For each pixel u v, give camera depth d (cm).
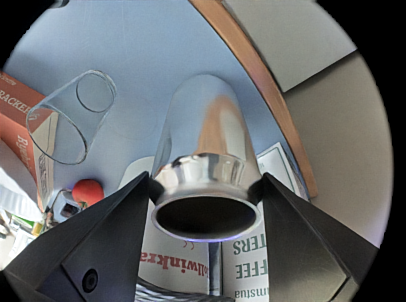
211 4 9.6
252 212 9.7
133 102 16.7
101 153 22.7
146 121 18.5
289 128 17.4
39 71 13.3
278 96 14.8
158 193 8.0
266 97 15.1
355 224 19.6
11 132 13.0
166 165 7.6
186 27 11.2
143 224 9.0
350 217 20.8
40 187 22.3
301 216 5.1
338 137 28.5
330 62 32.2
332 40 27.9
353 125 26.4
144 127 19.1
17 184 13.7
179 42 12.1
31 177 18.3
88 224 5.1
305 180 24.1
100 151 22.4
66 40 11.4
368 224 17.8
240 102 15.9
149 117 18.1
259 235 15.5
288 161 17.9
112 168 25.1
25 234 92.2
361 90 26.8
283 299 5.4
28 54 11.6
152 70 14.1
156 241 14.8
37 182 20.2
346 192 23.1
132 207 7.7
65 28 10.5
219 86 12.0
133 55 13.0
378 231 16.0
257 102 15.7
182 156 7.3
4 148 13.6
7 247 239.0
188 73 14.2
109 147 21.8
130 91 15.8
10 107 12.1
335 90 33.0
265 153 20.0
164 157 8.1
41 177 21.2
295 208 5.6
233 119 9.3
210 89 11.2
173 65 13.7
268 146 19.8
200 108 9.5
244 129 9.5
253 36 32.3
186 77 14.5
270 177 8.2
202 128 8.2
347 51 28.4
